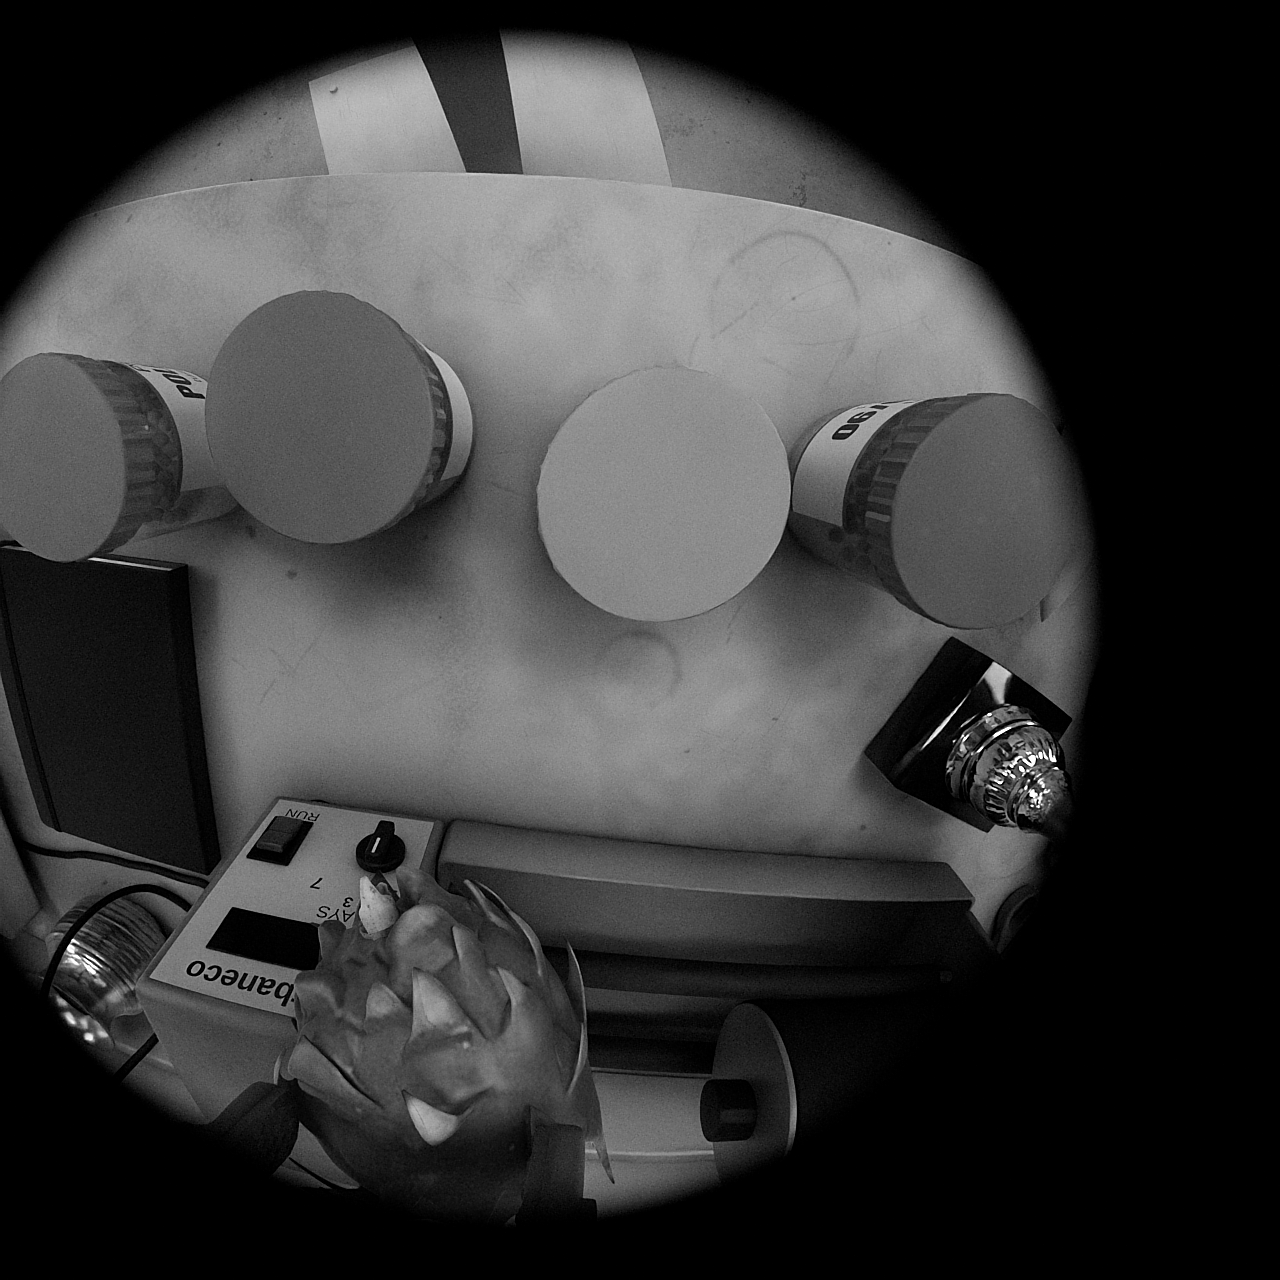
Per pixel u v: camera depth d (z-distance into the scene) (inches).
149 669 11.21
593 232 8.29
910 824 11.58
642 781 11.79
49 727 12.17
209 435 6.33
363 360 5.89
